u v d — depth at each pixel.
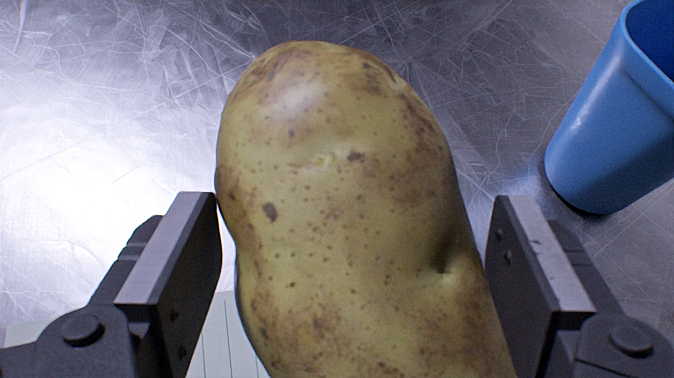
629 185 0.233
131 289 0.084
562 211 0.272
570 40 0.331
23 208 0.245
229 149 0.110
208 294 0.110
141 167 0.261
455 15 0.331
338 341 0.096
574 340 0.080
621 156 0.222
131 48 0.295
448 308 0.103
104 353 0.071
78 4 0.306
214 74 0.292
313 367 0.097
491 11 0.336
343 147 0.104
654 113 0.197
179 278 0.092
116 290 0.090
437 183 0.110
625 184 0.234
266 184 0.104
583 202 0.262
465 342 0.101
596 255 0.262
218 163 0.113
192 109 0.280
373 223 0.101
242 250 0.107
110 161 0.261
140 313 0.082
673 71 0.245
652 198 0.281
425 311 0.100
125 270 0.094
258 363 0.222
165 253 0.092
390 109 0.110
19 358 0.077
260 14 0.316
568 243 0.101
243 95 0.113
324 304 0.097
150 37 0.300
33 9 0.301
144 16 0.306
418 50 0.314
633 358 0.070
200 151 0.268
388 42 0.315
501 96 0.304
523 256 0.094
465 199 0.270
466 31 0.326
